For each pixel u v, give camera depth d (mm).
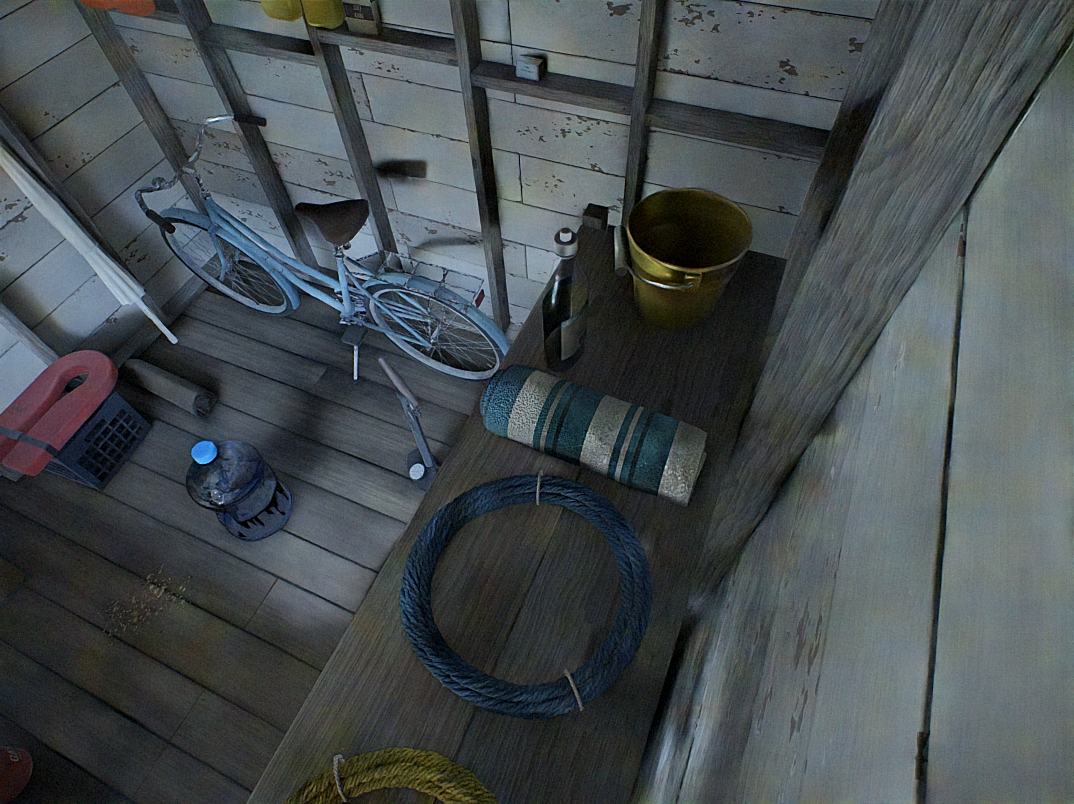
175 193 3008
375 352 2945
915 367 490
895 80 456
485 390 839
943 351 440
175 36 2401
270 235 3217
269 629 2231
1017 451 298
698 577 1318
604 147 2003
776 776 498
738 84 1681
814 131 1671
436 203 2526
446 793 598
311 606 2271
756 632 768
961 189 495
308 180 2747
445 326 2559
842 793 360
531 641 708
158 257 3032
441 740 656
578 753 643
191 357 2983
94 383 2480
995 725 245
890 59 945
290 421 2743
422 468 2517
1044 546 253
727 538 1126
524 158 2169
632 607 692
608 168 2059
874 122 493
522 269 2622
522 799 622
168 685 2138
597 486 815
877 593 411
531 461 842
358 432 2693
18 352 2563
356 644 716
